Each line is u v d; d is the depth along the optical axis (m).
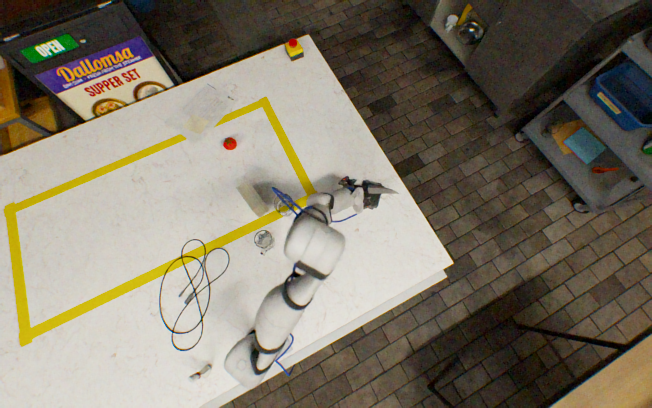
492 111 2.173
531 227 1.879
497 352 1.645
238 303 1.062
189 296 1.058
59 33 1.253
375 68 2.322
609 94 1.500
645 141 1.518
